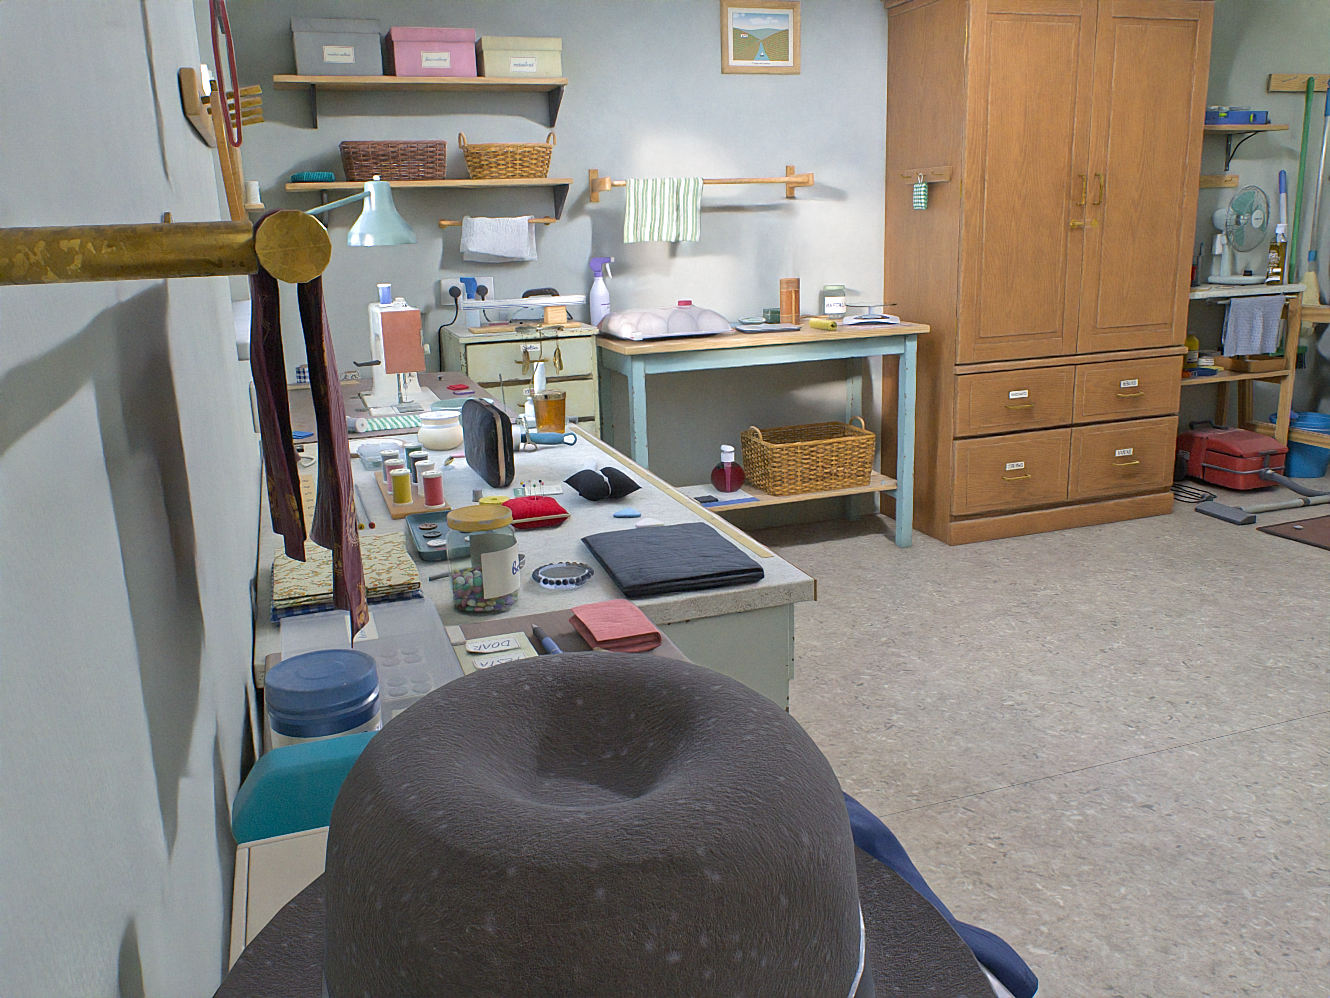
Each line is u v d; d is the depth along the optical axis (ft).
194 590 2.206
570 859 0.651
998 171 11.947
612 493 5.540
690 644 4.202
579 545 4.826
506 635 3.431
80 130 1.482
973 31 11.465
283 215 0.764
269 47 10.778
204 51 7.887
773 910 0.659
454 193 11.678
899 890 0.990
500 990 0.624
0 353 0.934
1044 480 13.084
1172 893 6.288
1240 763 7.708
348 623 3.162
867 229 13.414
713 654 4.246
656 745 0.840
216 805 2.144
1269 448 14.588
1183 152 12.737
